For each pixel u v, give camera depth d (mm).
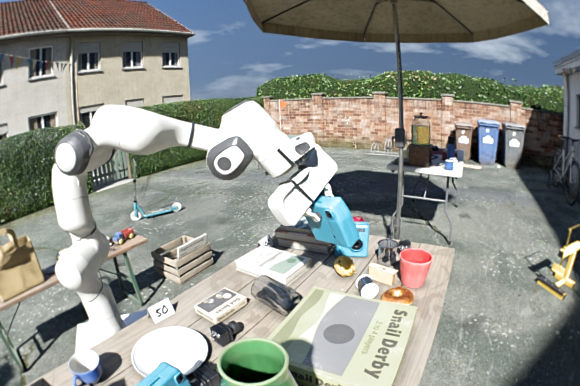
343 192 4586
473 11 1988
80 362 559
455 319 1718
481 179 5007
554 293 1668
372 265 980
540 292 1750
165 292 2240
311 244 1198
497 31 2060
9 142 3790
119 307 2012
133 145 646
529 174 5316
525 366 1171
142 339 697
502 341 1417
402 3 2346
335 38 3034
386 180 5150
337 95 9123
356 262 1099
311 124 9357
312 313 742
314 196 724
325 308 758
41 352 1398
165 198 4789
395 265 1054
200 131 755
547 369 1081
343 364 567
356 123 8588
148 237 3291
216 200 4526
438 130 7386
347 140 8890
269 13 2399
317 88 9425
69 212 688
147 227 3590
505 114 6236
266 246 1189
